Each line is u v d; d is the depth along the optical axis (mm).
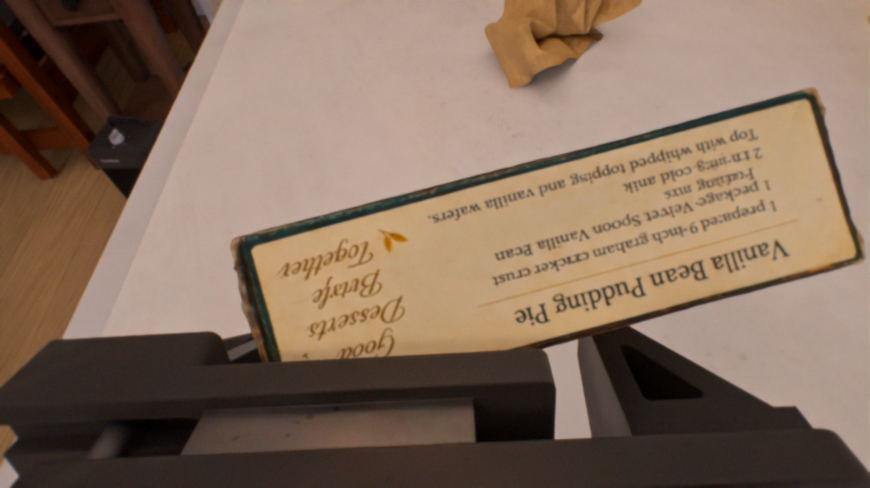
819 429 60
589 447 61
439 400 73
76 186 1530
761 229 88
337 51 561
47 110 1383
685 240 88
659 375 109
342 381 74
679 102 463
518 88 495
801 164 89
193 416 75
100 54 1584
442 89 503
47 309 1259
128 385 77
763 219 88
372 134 470
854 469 56
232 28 610
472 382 72
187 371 79
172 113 520
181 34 2041
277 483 60
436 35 565
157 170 467
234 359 92
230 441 69
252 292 91
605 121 455
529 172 89
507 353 76
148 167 471
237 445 68
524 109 474
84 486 61
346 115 490
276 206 423
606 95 477
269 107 508
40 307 1264
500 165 432
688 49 512
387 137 466
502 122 466
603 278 88
